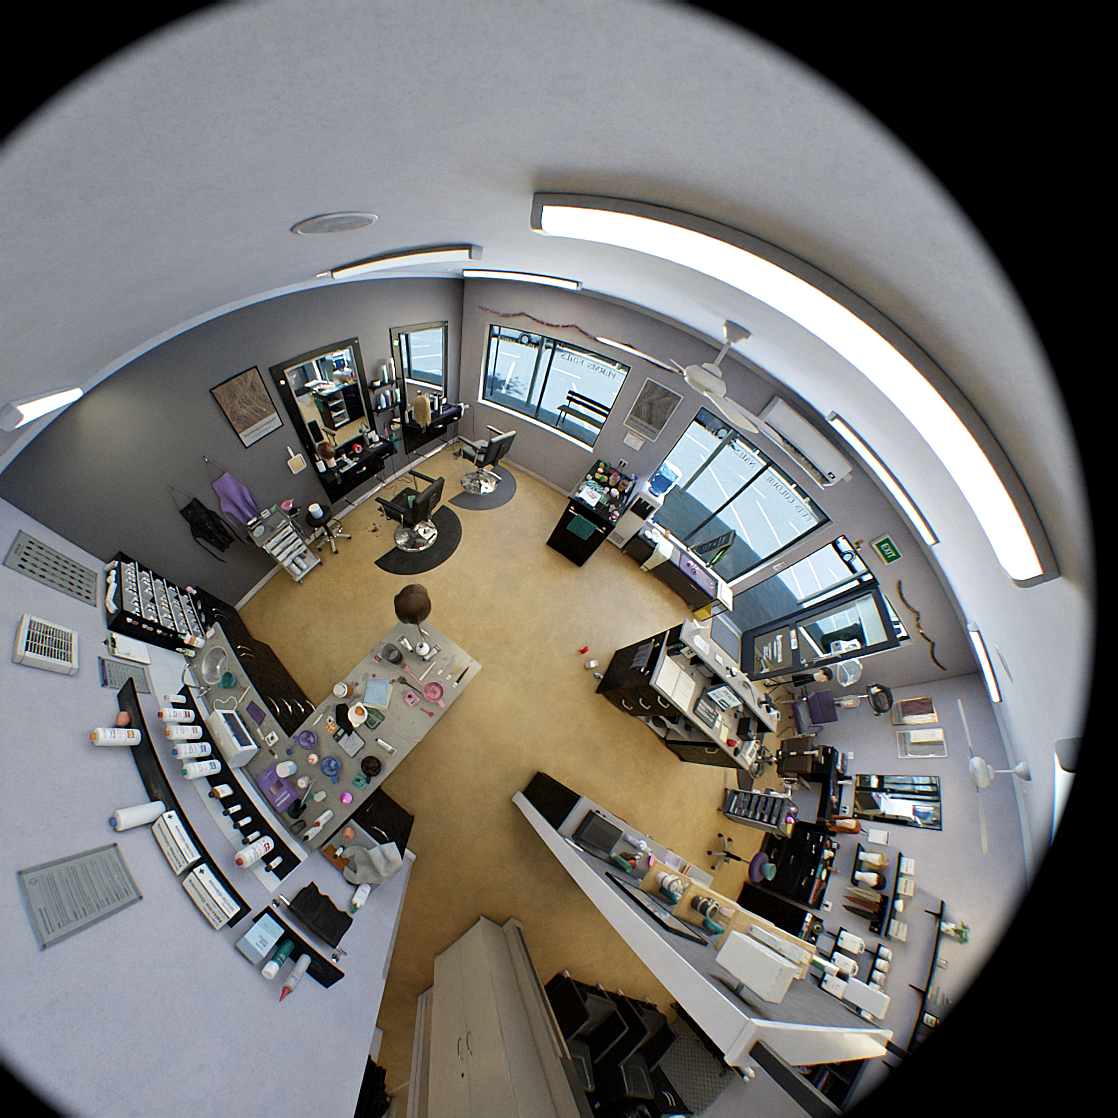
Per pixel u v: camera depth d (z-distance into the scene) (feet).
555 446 9.926
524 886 4.916
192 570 6.001
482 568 9.592
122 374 1.741
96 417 1.766
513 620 8.711
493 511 10.920
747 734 3.901
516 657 8.150
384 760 4.272
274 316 3.359
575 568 9.737
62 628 1.551
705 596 7.941
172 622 4.446
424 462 12.446
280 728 4.424
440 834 5.743
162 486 3.943
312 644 8.141
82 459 1.909
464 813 6.047
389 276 4.218
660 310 2.920
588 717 7.274
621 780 6.294
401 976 3.239
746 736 3.947
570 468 10.279
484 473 12.022
